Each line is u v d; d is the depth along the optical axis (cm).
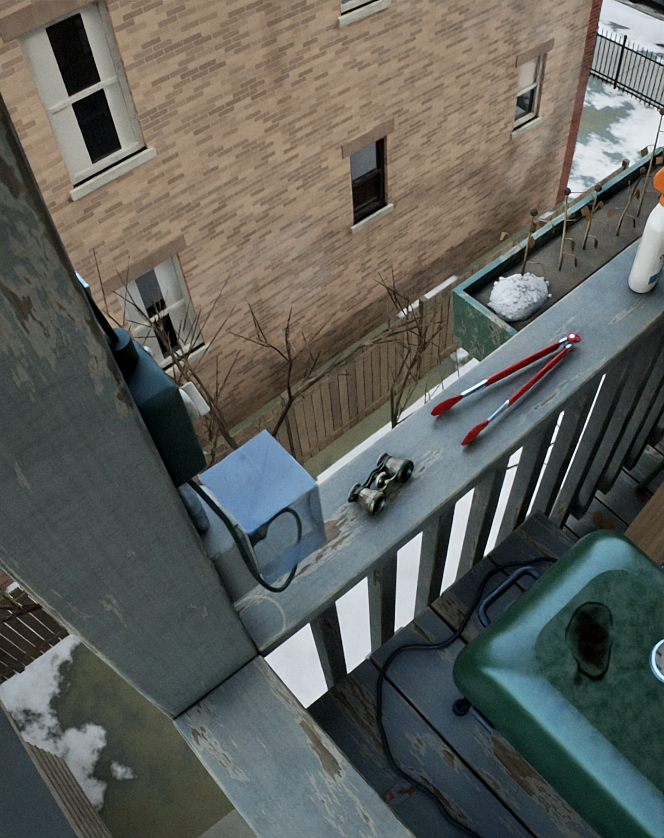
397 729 107.2
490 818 98.6
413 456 107.2
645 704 81.5
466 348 143.0
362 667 113.1
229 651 85.9
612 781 77.6
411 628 116.0
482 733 105.7
